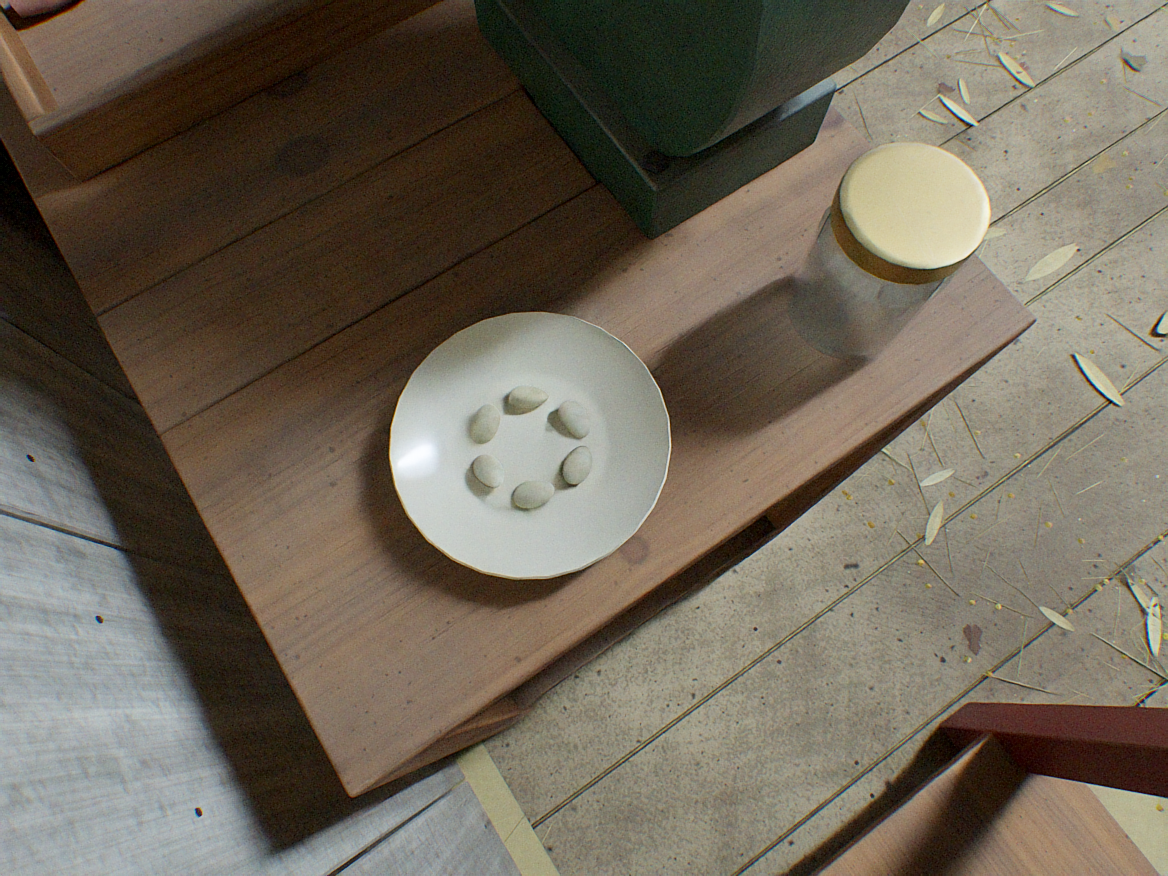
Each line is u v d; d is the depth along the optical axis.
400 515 0.409
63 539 0.415
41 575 0.376
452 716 0.377
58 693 0.334
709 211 0.468
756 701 1.023
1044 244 1.240
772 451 0.420
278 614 0.393
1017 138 1.305
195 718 0.432
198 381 0.434
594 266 0.456
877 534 1.093
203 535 0.623
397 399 0.430
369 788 0.378
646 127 0.414
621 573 0.399
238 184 0.475
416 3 0.509
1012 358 1.177
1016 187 1.274
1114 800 0.980
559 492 0.408
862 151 0.481
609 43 0.398
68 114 0.438
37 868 0.267
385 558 0.402
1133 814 0.975
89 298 0.451
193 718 0.430
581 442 0.416
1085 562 1.079
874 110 1.325
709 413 0.427
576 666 0.850
